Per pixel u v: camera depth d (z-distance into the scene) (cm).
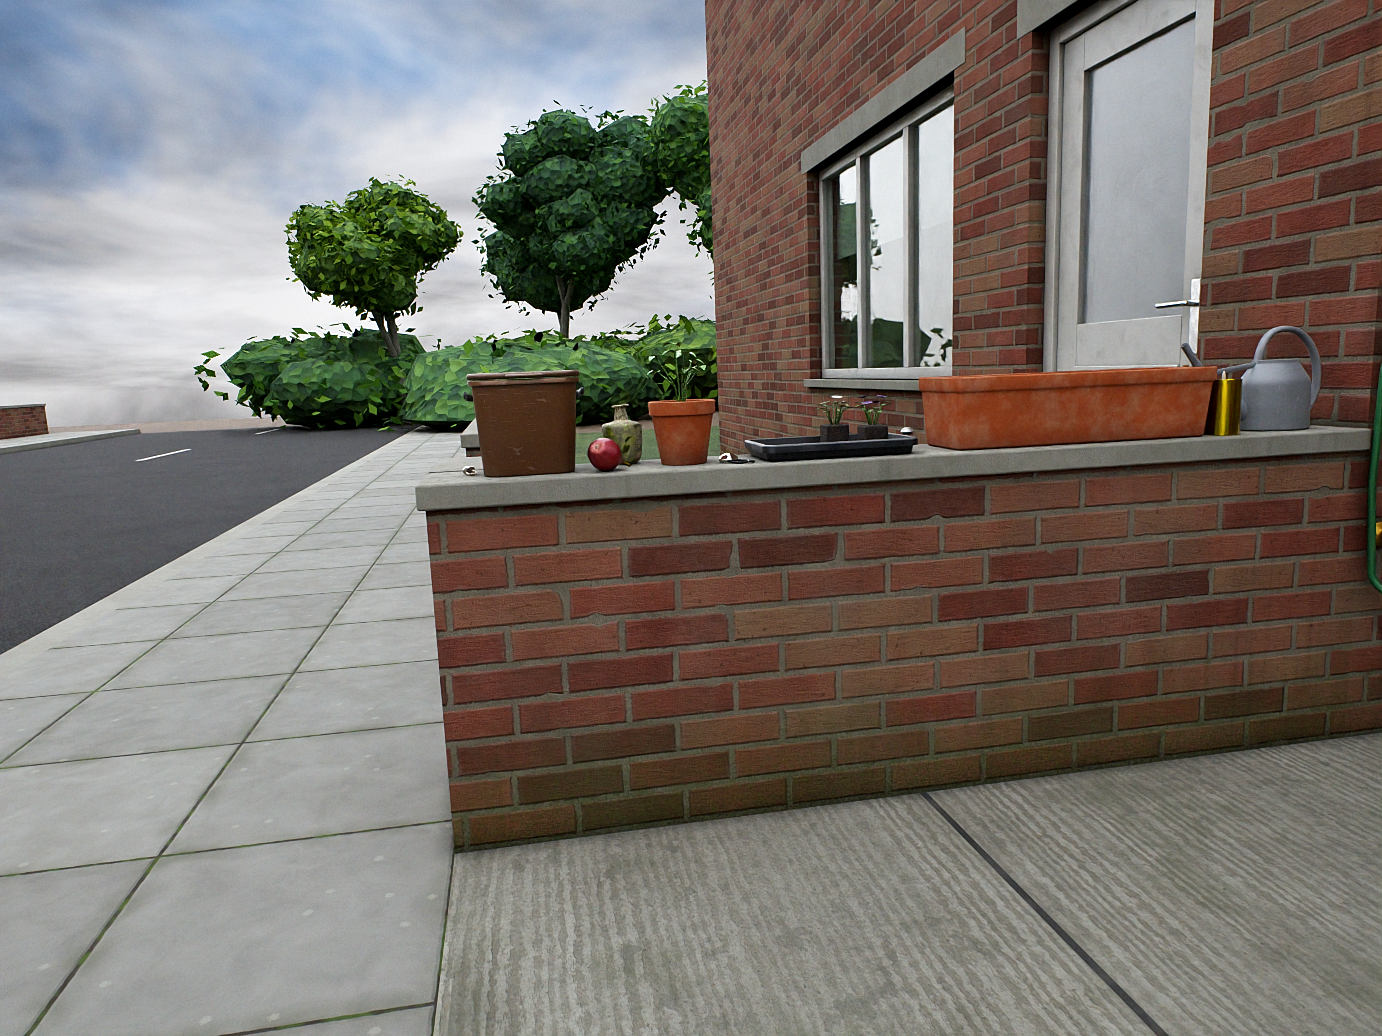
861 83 485.9
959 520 194.8
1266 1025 129.2
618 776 188.7
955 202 394.3
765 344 702.2
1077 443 200.5
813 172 582.8
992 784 205.4
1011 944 149.2
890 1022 132.7
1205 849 175.3
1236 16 239.8
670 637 186.4
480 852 184.6
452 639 178.0
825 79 537.8
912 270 464.4
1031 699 204.6
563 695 183.9
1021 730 205.2
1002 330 363.8
